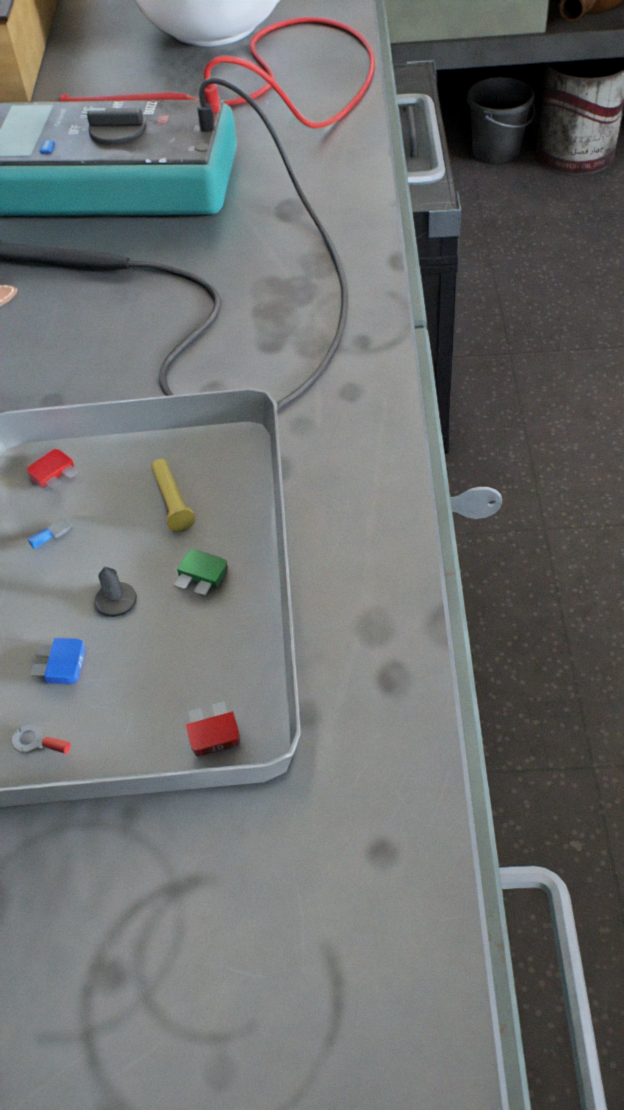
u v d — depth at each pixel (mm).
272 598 460
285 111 712
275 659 441
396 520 486
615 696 1450
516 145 2238
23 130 647
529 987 1222
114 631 455
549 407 1800
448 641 443
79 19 814
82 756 418
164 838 397
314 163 671
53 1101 343
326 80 734
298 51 762
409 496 494
